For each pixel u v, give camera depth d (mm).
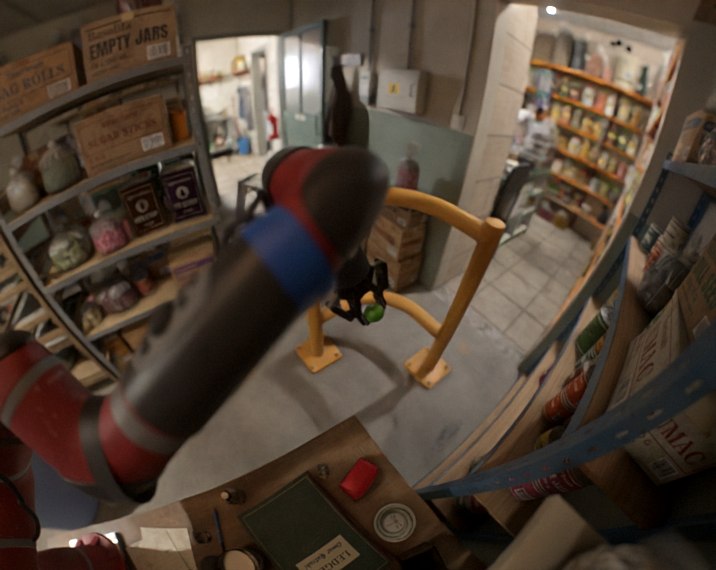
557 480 296
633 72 1390
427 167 1659
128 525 299
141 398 143
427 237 1919
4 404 76
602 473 174
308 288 193
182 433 160
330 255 202
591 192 2603
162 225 1033
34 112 351
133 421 141
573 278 2339
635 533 103
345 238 203
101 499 115
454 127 1347
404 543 388
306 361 1537
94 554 174
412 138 1658
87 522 502
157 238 991
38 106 375
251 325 173
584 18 1465
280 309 184
